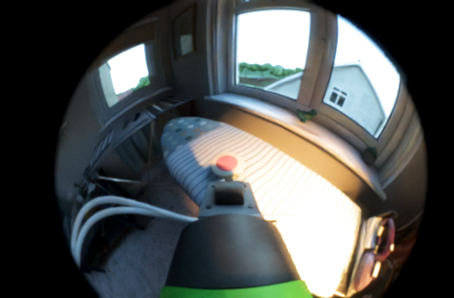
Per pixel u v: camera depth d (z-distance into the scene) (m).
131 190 1.107
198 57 0.491
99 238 0.503
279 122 0.494
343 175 0.426
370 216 0.356
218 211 0.111
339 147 0.396
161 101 0.778
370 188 0.318
